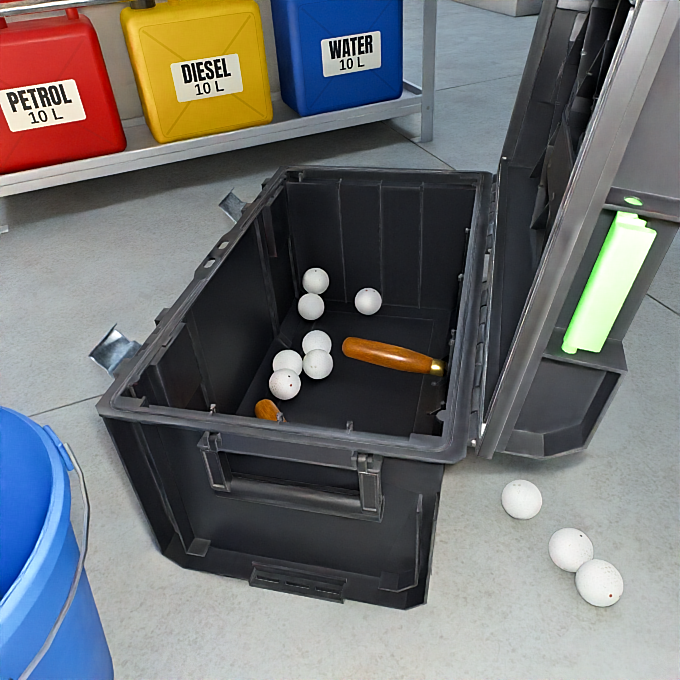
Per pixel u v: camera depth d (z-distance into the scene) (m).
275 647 0.585
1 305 1.099
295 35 1.389
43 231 1.327
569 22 0.702
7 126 1.266
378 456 0.482
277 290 0.917
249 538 0.633
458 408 0.493
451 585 0.623
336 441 0.473
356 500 0.524
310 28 1.389
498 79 2.019
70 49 1.234
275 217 0.845
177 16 1.278
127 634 0.603
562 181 0.553
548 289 0.340
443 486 0.723
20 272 1.190
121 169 1.355
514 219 0.703
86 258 1.219
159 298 1.086
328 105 1.505
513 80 2.000
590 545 0.611
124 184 1.507
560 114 0.698
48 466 0.468
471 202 0.862
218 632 0.600
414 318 0.968
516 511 0.659
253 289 0.822
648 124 0.303
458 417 0.485
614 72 0.272
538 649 0.568
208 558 0.651
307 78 1.449
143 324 1.025
